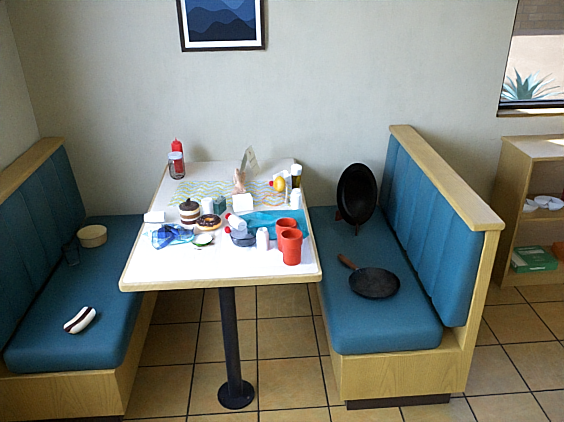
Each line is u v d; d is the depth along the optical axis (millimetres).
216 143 2654
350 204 2599
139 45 2386
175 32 2370
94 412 1956
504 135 2754
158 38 2377
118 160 2658
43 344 1831
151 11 2317
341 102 2596
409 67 2533
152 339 2517
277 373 2300
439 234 1951
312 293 2849
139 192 2757
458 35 2474
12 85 2293
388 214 2643
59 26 2318
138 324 2252
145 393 2201
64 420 2008
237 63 2461
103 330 1898
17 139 2320
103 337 1862
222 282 1698
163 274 1727
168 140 2626
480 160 2817
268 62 2470
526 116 2690
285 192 2319
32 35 2328
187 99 2529
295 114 2609
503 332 2530
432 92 2605
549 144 2615
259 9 2336
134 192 2755
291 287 2904
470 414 2076
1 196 1907
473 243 1705
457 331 1981
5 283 1879
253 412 2102
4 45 2232
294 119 2621
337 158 2747
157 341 2503
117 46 2381
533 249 2974
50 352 1807
